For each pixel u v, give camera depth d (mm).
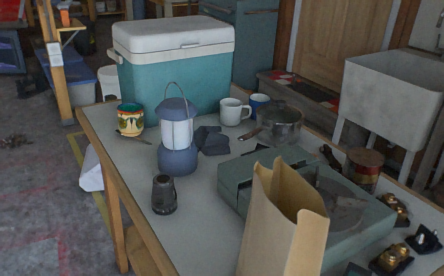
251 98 1323
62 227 1939
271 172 521
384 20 2356
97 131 1186
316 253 461
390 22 2306
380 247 780
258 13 3013
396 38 2311
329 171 895
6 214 2011
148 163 1032
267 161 892
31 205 2084
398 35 2295
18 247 1806
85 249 1811
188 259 732
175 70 1169
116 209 1494
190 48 1160
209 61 1224
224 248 761
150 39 1077
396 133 1820
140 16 5596
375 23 2417
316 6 2830
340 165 1009
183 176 983
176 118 886
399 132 1803
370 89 1881
